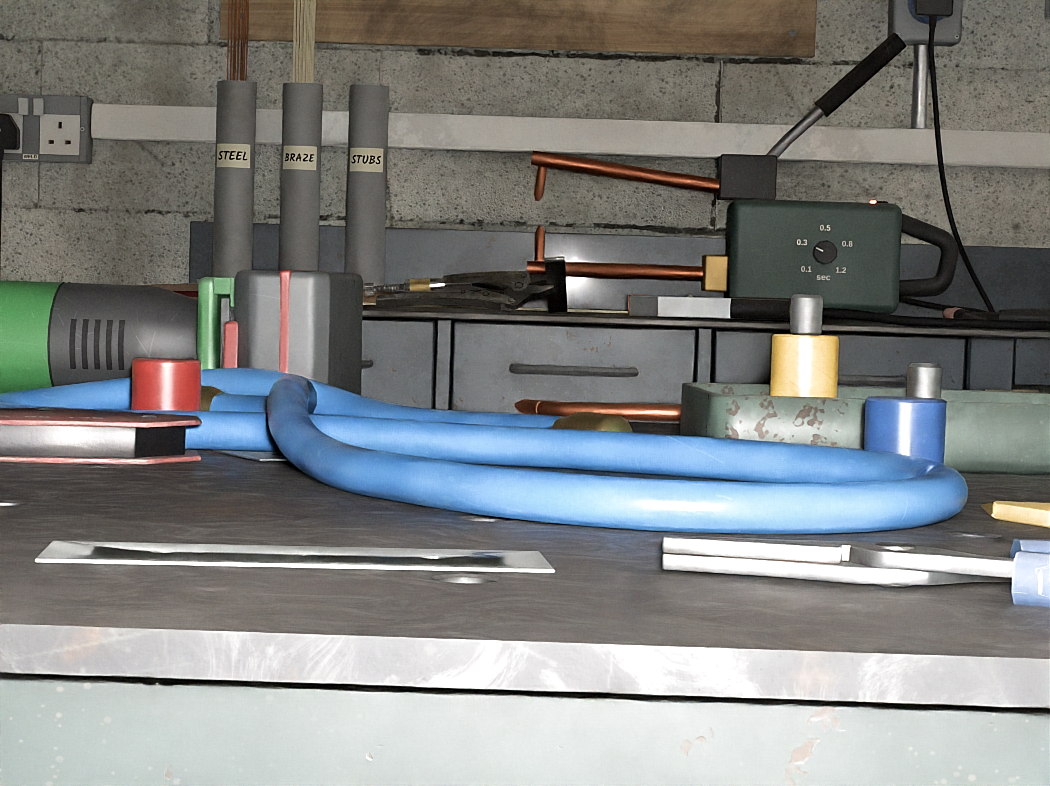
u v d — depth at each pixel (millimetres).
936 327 2515
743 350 2542
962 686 486
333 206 3151
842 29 3133
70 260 3160
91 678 514
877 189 3142
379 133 3031
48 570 577
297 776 514
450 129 3114
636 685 487
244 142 3032
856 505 717
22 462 893
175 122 3119
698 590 578
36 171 3158
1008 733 512
